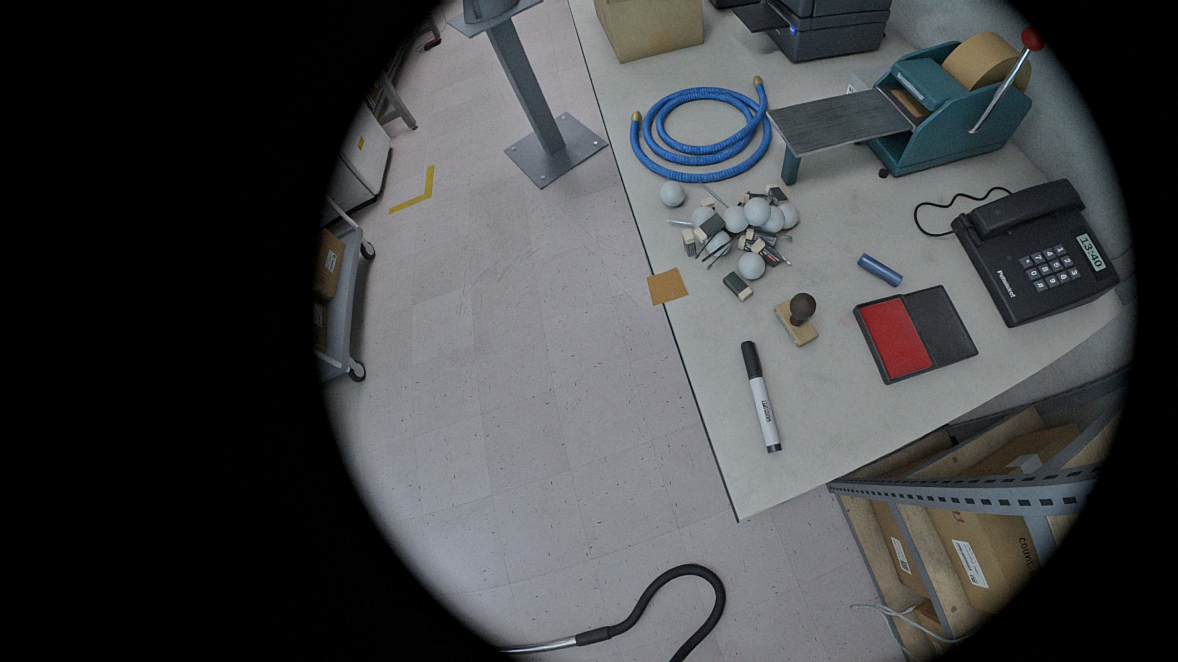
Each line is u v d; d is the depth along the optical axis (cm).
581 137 192.9
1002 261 49.5
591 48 79.0
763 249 49.9
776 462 40.9
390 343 141.6
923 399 43.8
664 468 122.1
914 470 75.1
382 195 180.7
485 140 196.5
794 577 107.1
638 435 126.9
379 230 169.4
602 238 164.2
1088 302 48.2
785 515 115.5
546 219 169.5
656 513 115.8
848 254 53.2
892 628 98.9
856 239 54.3
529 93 156.0
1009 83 43.0
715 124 65.8
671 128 65.4
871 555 101.2
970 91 49.9
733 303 49.7
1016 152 63.9
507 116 205.7
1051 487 31.5
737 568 108.5
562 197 175.4
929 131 51.1
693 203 57.5
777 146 63.2
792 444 41.7
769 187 56.9
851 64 75.2
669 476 121.0
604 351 140.6
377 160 175.8
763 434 41.3
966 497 46.7
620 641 98.4
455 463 121.3
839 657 95.7
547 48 240.2
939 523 66.3
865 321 47.0
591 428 127.9
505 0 116.8
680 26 73.1
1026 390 82.5
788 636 99.3
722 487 119.5
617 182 179.2
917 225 55.2
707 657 96.7
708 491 118.9
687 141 63.8
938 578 64.2
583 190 177.2
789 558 109.7
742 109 66.1
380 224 171.2
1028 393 82.1
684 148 61.3
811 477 40.1
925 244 54.0
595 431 127.4
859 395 44.1
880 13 68.8
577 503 116.8
